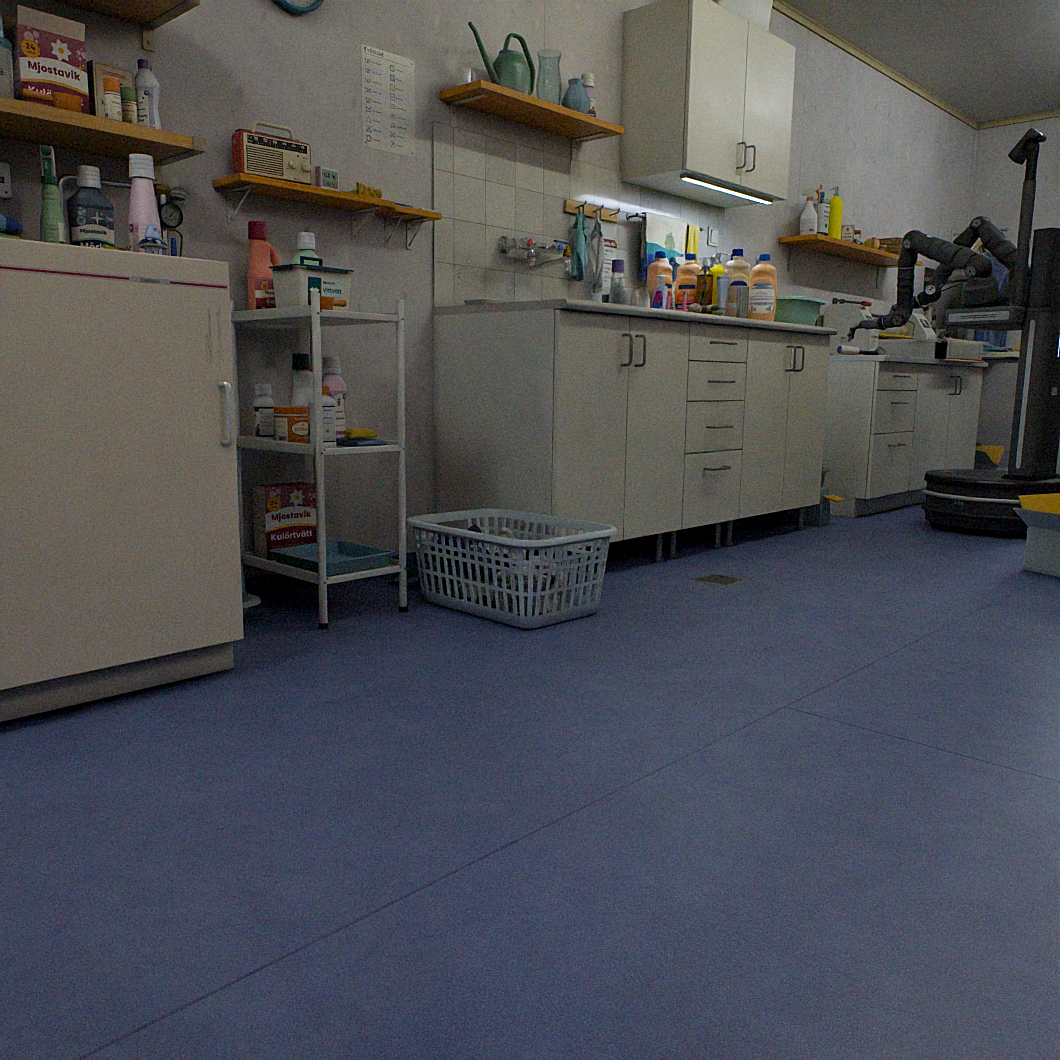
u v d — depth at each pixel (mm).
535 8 3335
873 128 5377
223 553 1964
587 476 2973
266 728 1749
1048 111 6190
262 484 2773
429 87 3037
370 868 1255
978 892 1217
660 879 1237
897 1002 997
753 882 1233
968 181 6540
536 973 1038
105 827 1358
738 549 3700
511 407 2961
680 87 3542
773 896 1200
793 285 4930
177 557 1890
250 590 2785
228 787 1496
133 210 1976
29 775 1530
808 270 5028
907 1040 940
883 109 5440
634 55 3667
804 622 2581
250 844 1315
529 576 2413
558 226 3551
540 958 1065
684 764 1611
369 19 2841
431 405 3213
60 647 1744
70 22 2141
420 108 3022
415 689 1980
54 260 1652
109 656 1814
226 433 1935
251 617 2552
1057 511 3429
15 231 1978
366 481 3051
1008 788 1533
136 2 2208
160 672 1944
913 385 4794
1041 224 6310
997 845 1342
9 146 2177
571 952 1077
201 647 1955
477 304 3014
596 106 3634
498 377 2986
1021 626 2571
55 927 1111
